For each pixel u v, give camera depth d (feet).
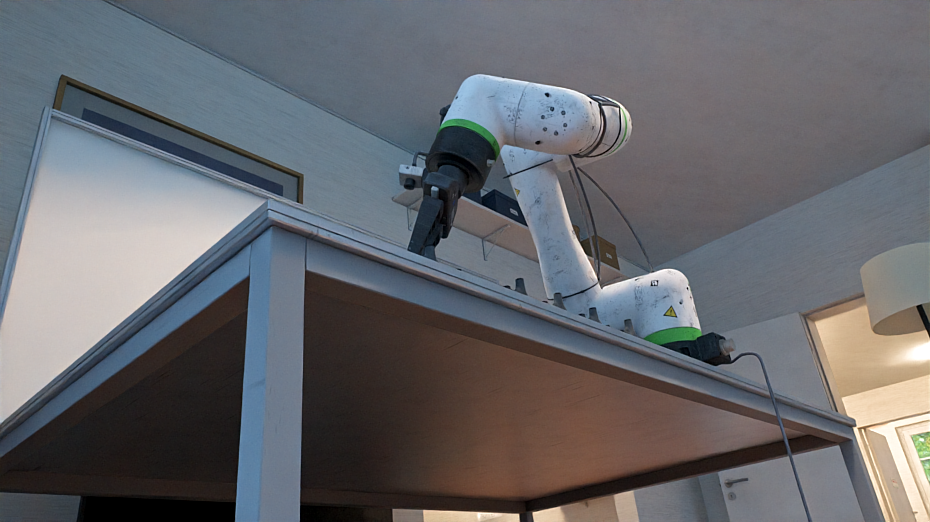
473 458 6.025
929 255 8.641
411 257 2.698
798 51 11.686
